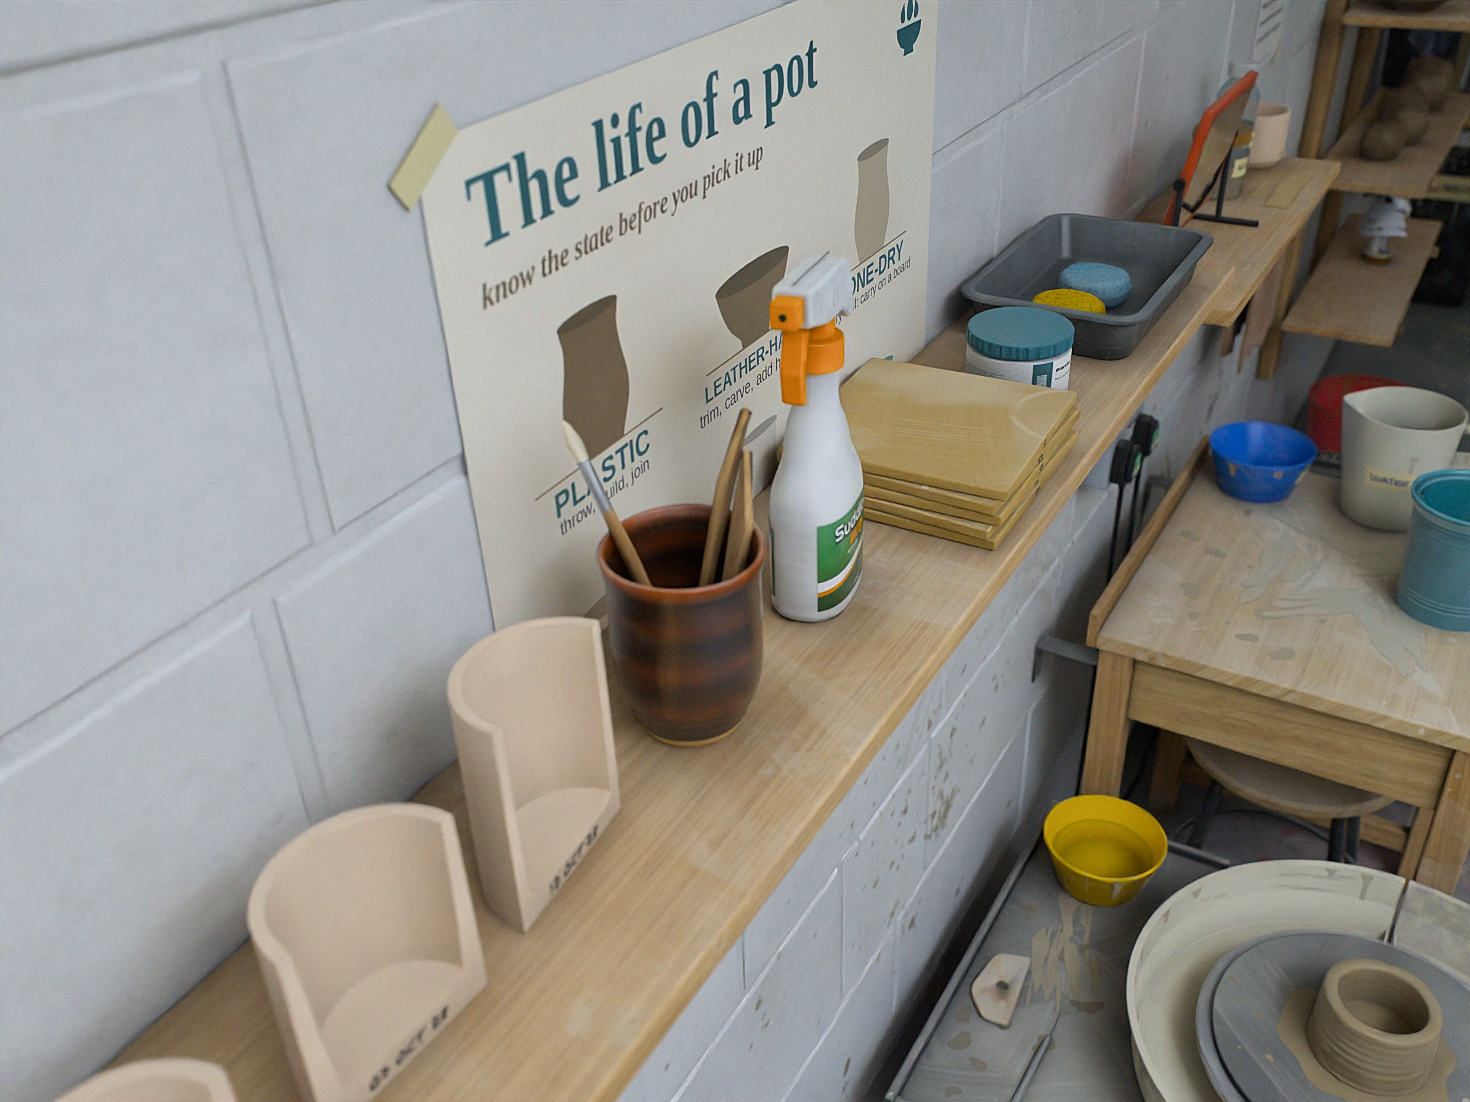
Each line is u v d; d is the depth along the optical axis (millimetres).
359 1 567
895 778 1457
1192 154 1473
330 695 651
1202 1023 1503
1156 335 1210
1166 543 1956
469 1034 589
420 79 603
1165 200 1786
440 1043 585
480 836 621
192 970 619
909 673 798
